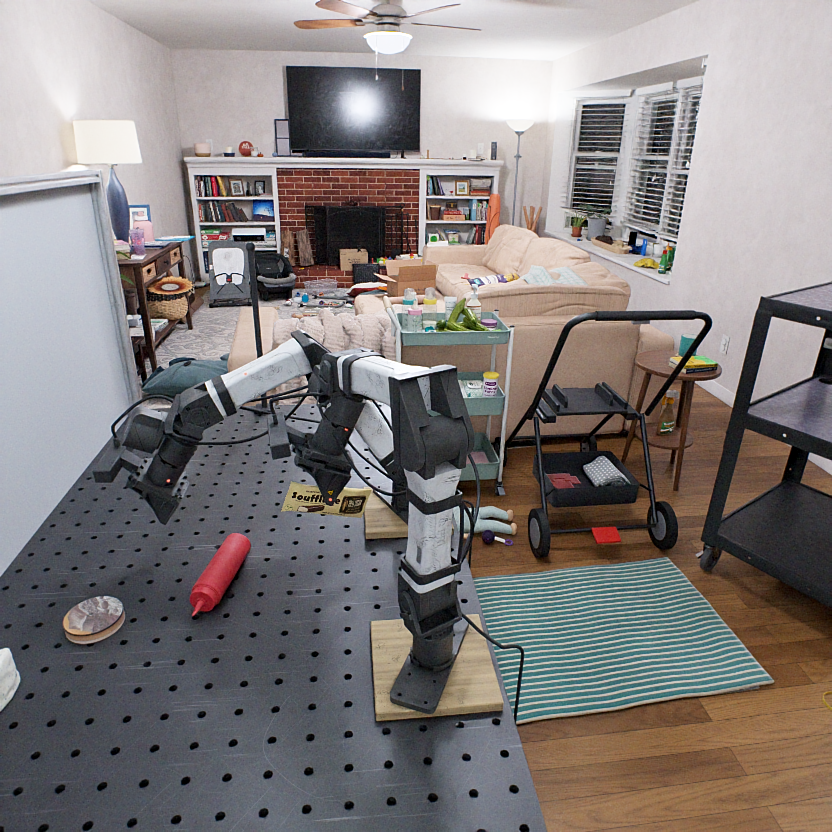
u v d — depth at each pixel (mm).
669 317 1943
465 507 850
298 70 6297
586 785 1480
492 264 5454
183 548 1212
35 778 754
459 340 2399
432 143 6910
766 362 3436
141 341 4119
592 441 2977
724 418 3601
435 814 728
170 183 6159
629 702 1695
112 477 1026
